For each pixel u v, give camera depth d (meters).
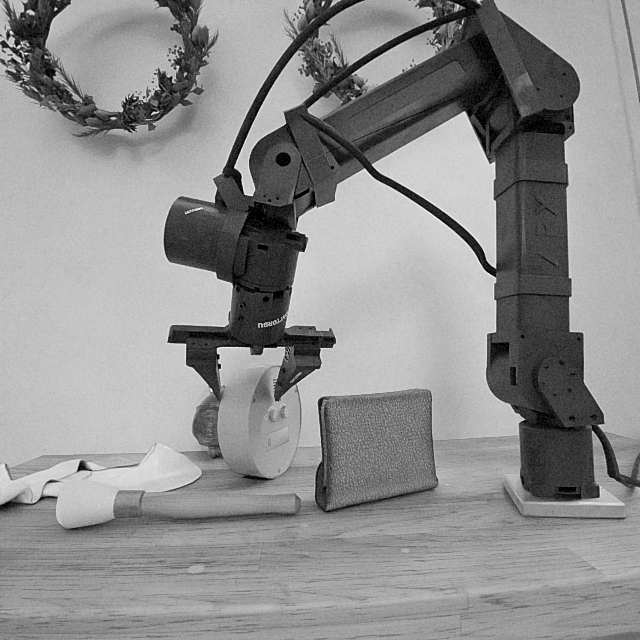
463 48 0.362
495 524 0.317
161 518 0.354
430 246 0.662
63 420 0.613
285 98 0.673
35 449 0.607
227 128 0.664
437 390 0.643
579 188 0.683
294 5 0.689
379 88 0.356
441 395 0.642
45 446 0.608
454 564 0.260
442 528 0.315
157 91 0.588
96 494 0.329
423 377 0.643
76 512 0.320
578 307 0.665
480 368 0.649
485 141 0.426
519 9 0.709
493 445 0.576
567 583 0.232
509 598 0.229
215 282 0.642
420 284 0.656
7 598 0.229
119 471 0.498
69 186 0.644
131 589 0.241
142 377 0.624
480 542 0.288
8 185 0.640
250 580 0.251
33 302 0.626
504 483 0.398
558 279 0.343
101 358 0.624
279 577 0.253
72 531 0.326
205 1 0.683
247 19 0.683
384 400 0.384
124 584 0.247
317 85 0.611
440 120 0.389
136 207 0.646
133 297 0.634
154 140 0.657
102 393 0.619
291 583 0.246
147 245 0.642
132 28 0.672
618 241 0.678
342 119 0.352
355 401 0.373
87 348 0.624
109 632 0.218
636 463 0.431
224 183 0.338
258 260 0.340
